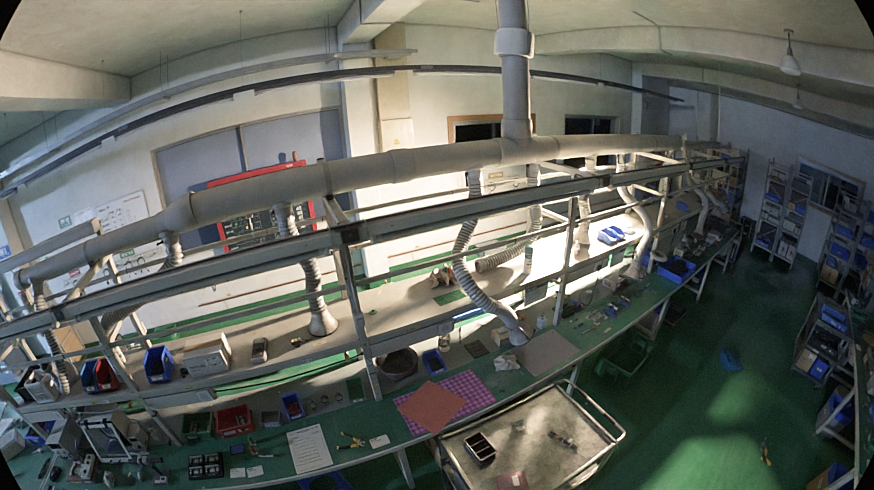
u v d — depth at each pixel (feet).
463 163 5.518
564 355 6.722
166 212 3.657
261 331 5.368
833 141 8.287
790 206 11.465
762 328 8.845
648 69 16.925
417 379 6.458
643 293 8.491
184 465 3.826
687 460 5.441
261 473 4.161
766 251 14.678
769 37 4.316
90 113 6.460
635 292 8.589
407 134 13.029
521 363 6.659
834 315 4.790
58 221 6.741
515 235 18.338
